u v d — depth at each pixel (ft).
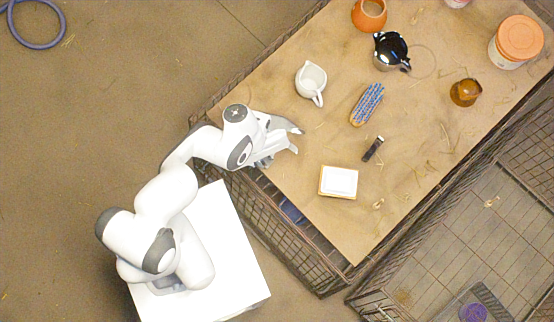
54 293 10.653
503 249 11.235
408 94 8.931
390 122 8.840
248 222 10.858
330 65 8.933
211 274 7.466
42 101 11.225
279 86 8.829
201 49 11.589
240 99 8.759
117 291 10.726
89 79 11.352
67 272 10.728
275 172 8.608
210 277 7.463
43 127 11.144
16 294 10.611
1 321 10.518
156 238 6.399
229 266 8.696
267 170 8.605
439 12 9.187
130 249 6.405
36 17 11.494
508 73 9.087
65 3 11.578
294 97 8.815
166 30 11.611
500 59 8.864
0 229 10.783
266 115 7.731
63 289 10.674
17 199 10.892
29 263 10.714
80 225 10.882
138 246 6.387
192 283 7.421
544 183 11.556
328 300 10.927
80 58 11.411
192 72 11.500
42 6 11.539
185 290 8.583
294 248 10.998
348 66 8.948
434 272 11.082
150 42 11.550
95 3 11.615
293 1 11.875
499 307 10.671
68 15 11.540
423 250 11.139
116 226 6.470
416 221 11.177
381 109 8.866
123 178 11.074
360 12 8.854
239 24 11.723
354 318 10.901
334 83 8.889
